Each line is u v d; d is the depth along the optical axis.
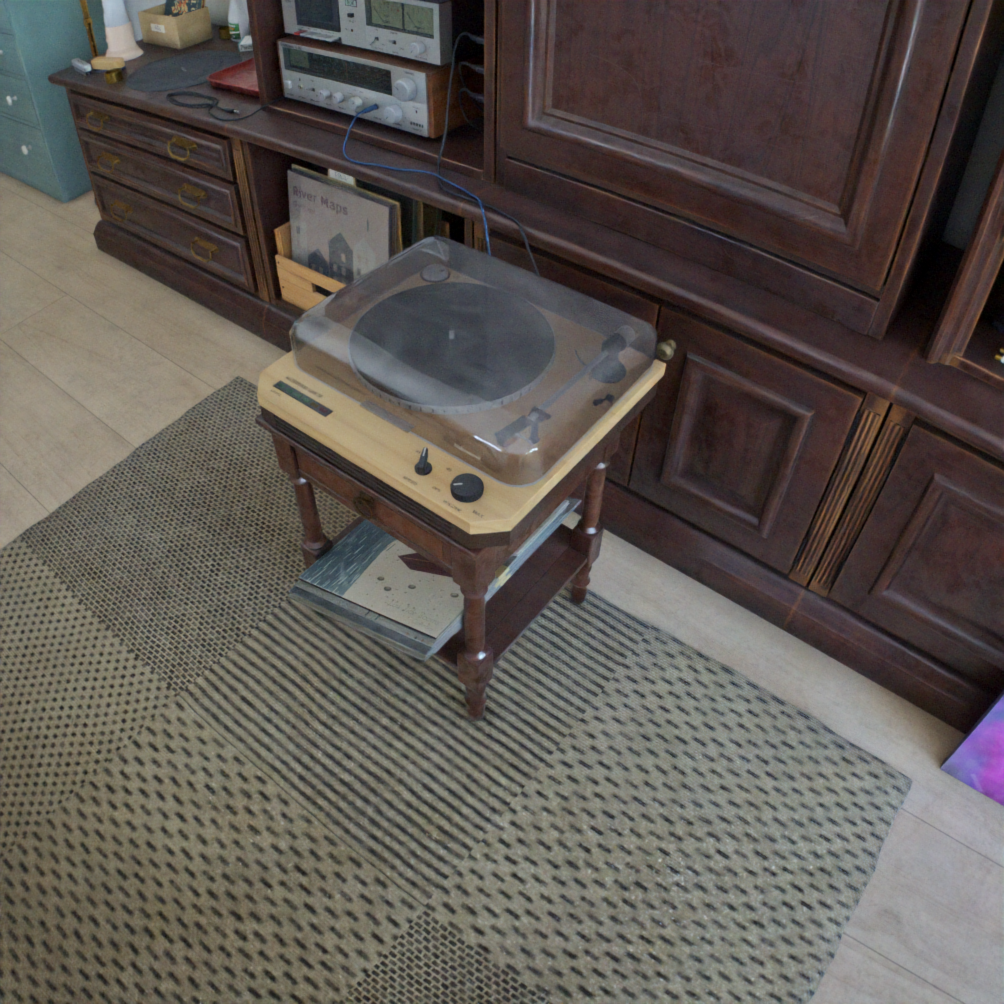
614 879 1.156
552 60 1.143
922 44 0.800
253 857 1.166
